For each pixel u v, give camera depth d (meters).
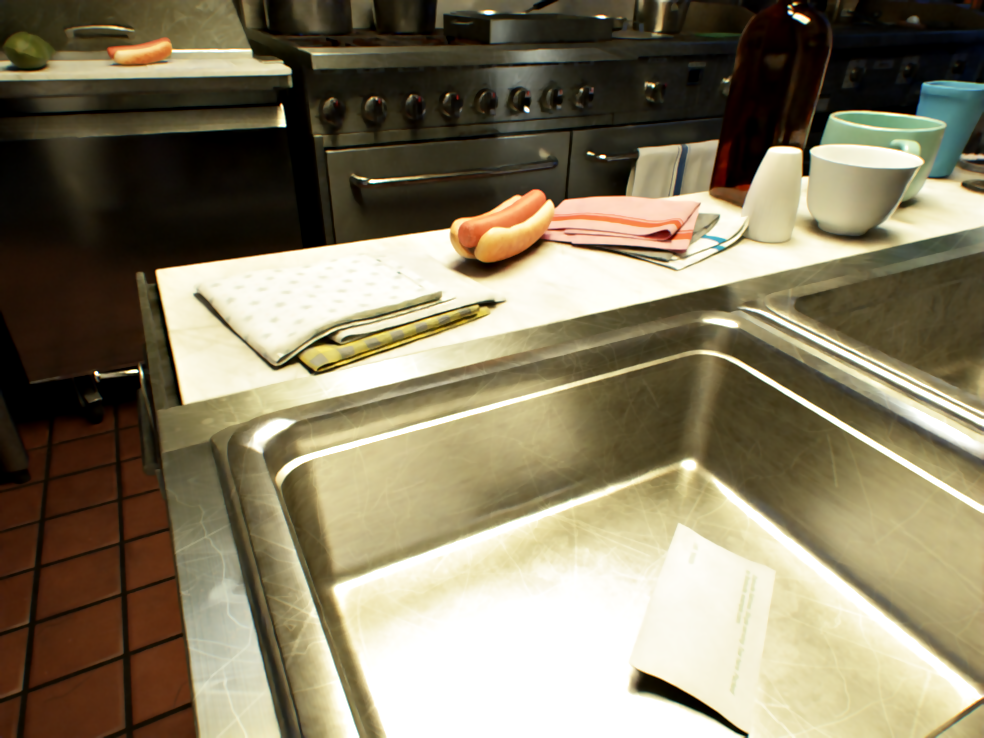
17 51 1.201
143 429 0.430
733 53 2.083
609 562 0.377
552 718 0.297
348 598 0.351
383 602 0.349
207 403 0.343
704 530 0.401
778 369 0.393
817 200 0.593
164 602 1.285
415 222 1.826
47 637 1.216
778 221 0.572
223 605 0.234
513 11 2.419
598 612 0.347
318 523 0.342
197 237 1.618
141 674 1.155
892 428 0.337
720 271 0.522
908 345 0.545
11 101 1.370
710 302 0.467
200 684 0.208
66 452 1.677
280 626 0.217
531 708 0.300
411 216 1.812
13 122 1.365
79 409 1.844
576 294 0.478
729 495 0.428
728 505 0.421
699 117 2.168
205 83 1.380
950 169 0.783
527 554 0.380
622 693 0.308
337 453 0.332
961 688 0.315
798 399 0.383
